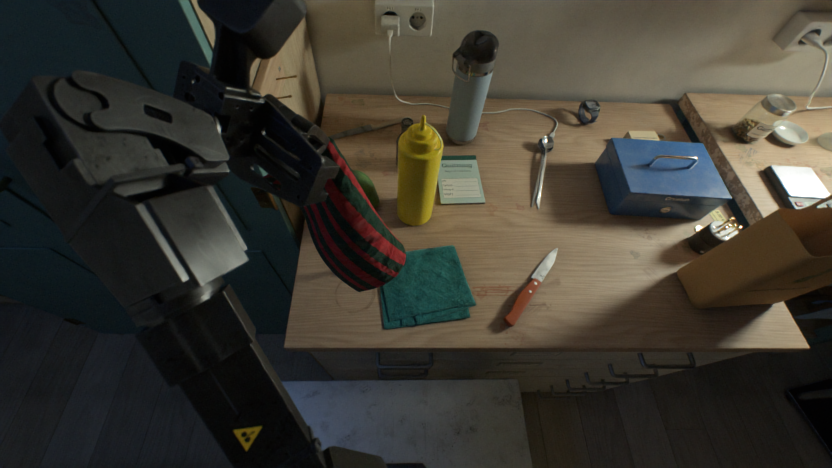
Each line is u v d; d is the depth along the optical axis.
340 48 0.896
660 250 0.773
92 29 0.368
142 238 0.156
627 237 0.786
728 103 0.981
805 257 0.515
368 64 0.934
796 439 1.373
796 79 0.984
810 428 1.367
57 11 0.352
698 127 0.952
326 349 0.644
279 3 0.202
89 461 1.239
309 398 0.661
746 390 1.458
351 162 0.863
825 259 0.522
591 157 0.907
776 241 0.552
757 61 0.936
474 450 0.630
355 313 0.671
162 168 0.166
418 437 0.637
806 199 0.791
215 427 0.194
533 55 0.916
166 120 0.204
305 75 0.824
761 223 0.570
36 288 0.968
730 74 0.969
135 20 0.364
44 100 0.150
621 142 0.817
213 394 0.193
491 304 0.692
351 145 0.892
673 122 0.990
